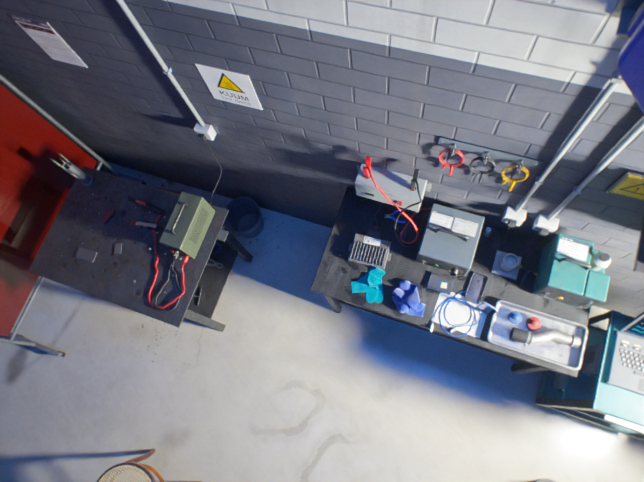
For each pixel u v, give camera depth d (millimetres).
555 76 1317
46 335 3505
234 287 3424
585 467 2805
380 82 1618
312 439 3050
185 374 3283
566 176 1766
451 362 3077
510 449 2885
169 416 3212
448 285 2322
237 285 3425
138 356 3365
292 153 2437
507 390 2984
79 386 3357
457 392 3019
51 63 2420
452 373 3057
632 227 1951
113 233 2723
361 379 3120
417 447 2955
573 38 1178
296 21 1474
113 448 3198
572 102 1390
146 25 1787
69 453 3227
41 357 3459
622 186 1678
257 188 3183
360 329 3217
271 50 1662
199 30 1698
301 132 2178
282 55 1667
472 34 1278
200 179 3446
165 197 2749
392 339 3169
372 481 2932
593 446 2832
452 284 2321
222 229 2819
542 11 1136
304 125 2103
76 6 1831
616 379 2075
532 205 2070
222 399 3200
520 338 2165
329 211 3114
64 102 2902
